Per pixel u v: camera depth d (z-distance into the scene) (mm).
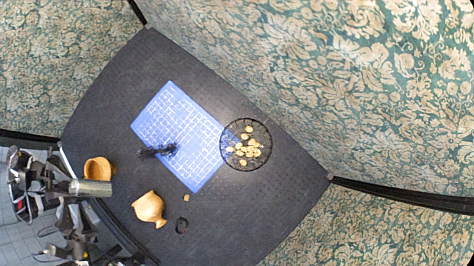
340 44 180
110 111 695
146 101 699
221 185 648
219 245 610
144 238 614
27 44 215
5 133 232
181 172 653
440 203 105
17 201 145
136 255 528
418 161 166
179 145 668
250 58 407
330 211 509
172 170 654
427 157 139
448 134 80
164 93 700
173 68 724
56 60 417
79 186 265
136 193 642
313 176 648
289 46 268
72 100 650
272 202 636
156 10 517
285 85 394
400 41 96
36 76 347
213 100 695
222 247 608
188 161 659
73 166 656
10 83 205
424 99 106
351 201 446
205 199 640
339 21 150
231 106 691
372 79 175
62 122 650
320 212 558
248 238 614
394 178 265
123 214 626
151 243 608
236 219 627
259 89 532
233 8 275
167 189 646
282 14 212
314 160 657
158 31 755
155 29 758
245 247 607
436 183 127
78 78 609
